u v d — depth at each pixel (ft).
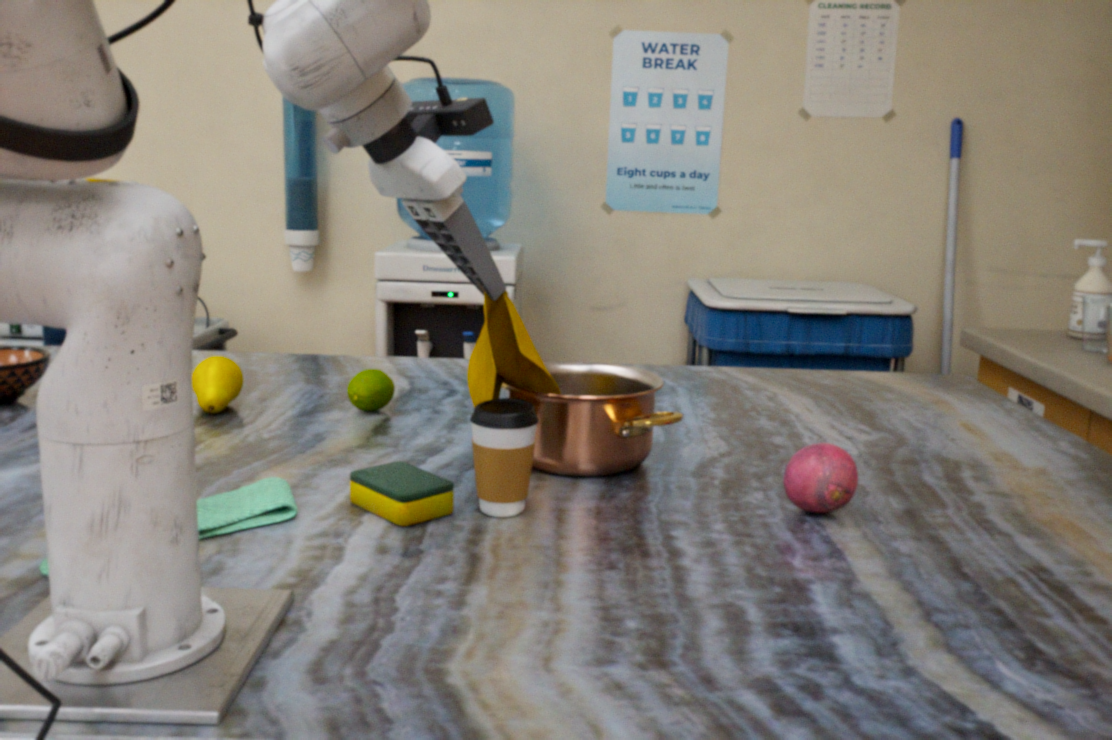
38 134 1.813
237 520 3.114
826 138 8.299
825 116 8.263
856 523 3.327
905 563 3.009
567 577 2.833
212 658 2.266
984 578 2.918
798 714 2.172
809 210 8.420
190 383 2.232
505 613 2.601
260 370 5.271
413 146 3.114
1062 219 8.408
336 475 3.640
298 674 2.269
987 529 3.311
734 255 8.504
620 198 8.414
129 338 2.052
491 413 3.182
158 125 8.346
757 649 2.453
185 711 2.054
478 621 2.552
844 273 8.523
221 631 2.336
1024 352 6.008
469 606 2.634
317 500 3.379
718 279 8.119
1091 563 3.054
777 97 8.237
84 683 2.136
